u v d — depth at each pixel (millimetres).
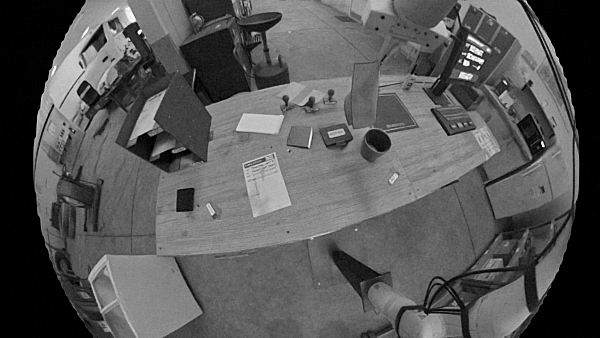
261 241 441
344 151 574
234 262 1177
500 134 1021
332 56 2564
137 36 751
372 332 825
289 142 586
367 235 1279
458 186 1433
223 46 1311
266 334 877
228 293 1041
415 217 1321
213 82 1683
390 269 1126
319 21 3714
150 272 697
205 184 522
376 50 2797
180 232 439
